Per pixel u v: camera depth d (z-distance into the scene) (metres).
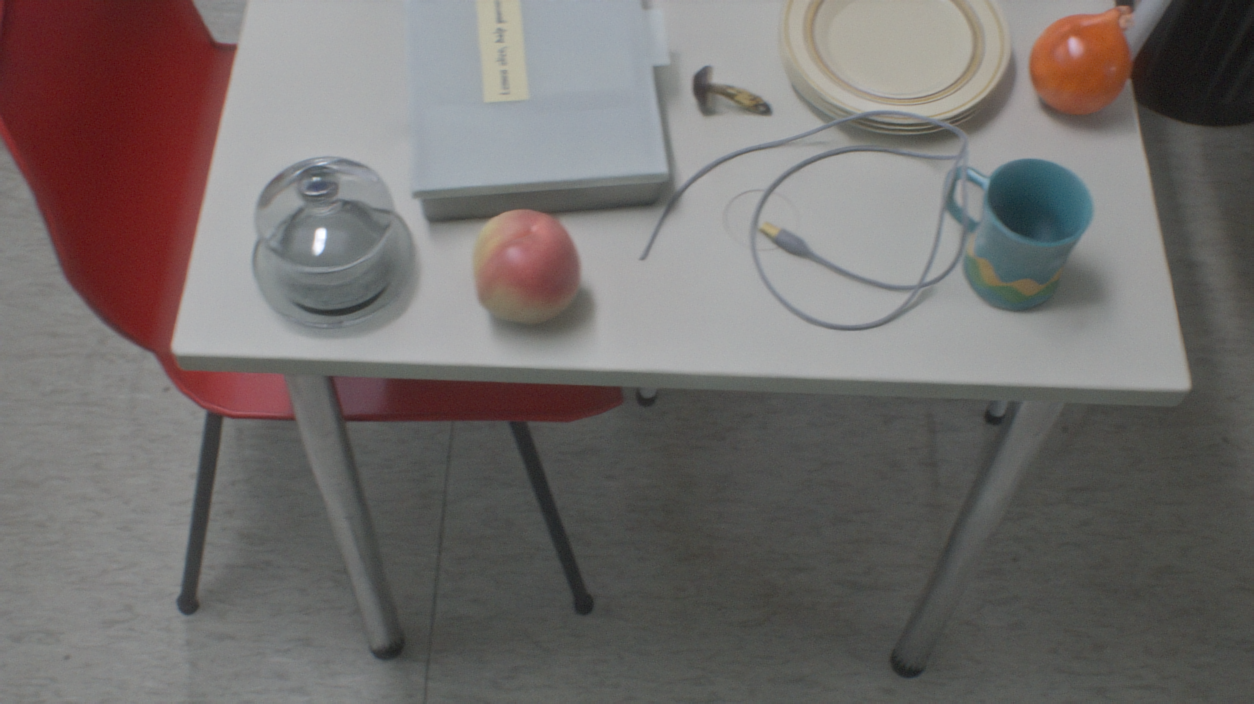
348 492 1.396
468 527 1.839
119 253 1.359
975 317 1.132
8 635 1.748
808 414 1.938
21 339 1.961
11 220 2.061
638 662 1.755
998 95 1.250
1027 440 1.275
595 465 1.889
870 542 1.845
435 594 1.795
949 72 1.236
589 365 1.100
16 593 1.776
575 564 1.709
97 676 1.726
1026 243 1.062
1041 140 1.226
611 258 1.151
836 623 1.788
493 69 1.184
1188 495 1.893
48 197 1.205
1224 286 2.065
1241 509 1.885
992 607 1.805
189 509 1.840
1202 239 2.107
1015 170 1.105
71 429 1.893
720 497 1.871
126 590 1.782
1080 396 1.114
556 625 1.776
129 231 1.391
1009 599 1.811
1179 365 1.115
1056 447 1.923
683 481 1.881
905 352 1.114
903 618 1.794
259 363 1.103
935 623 1.615
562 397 1.392
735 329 1.120
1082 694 1.751
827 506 1.869
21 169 1.158
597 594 1.798
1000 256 1.093
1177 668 1.771
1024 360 1.113
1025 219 1.150
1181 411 1.957
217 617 1.768
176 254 1.453
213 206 1.165
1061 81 1.191
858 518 1.862
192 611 1.764
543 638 1.767
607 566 1.817
